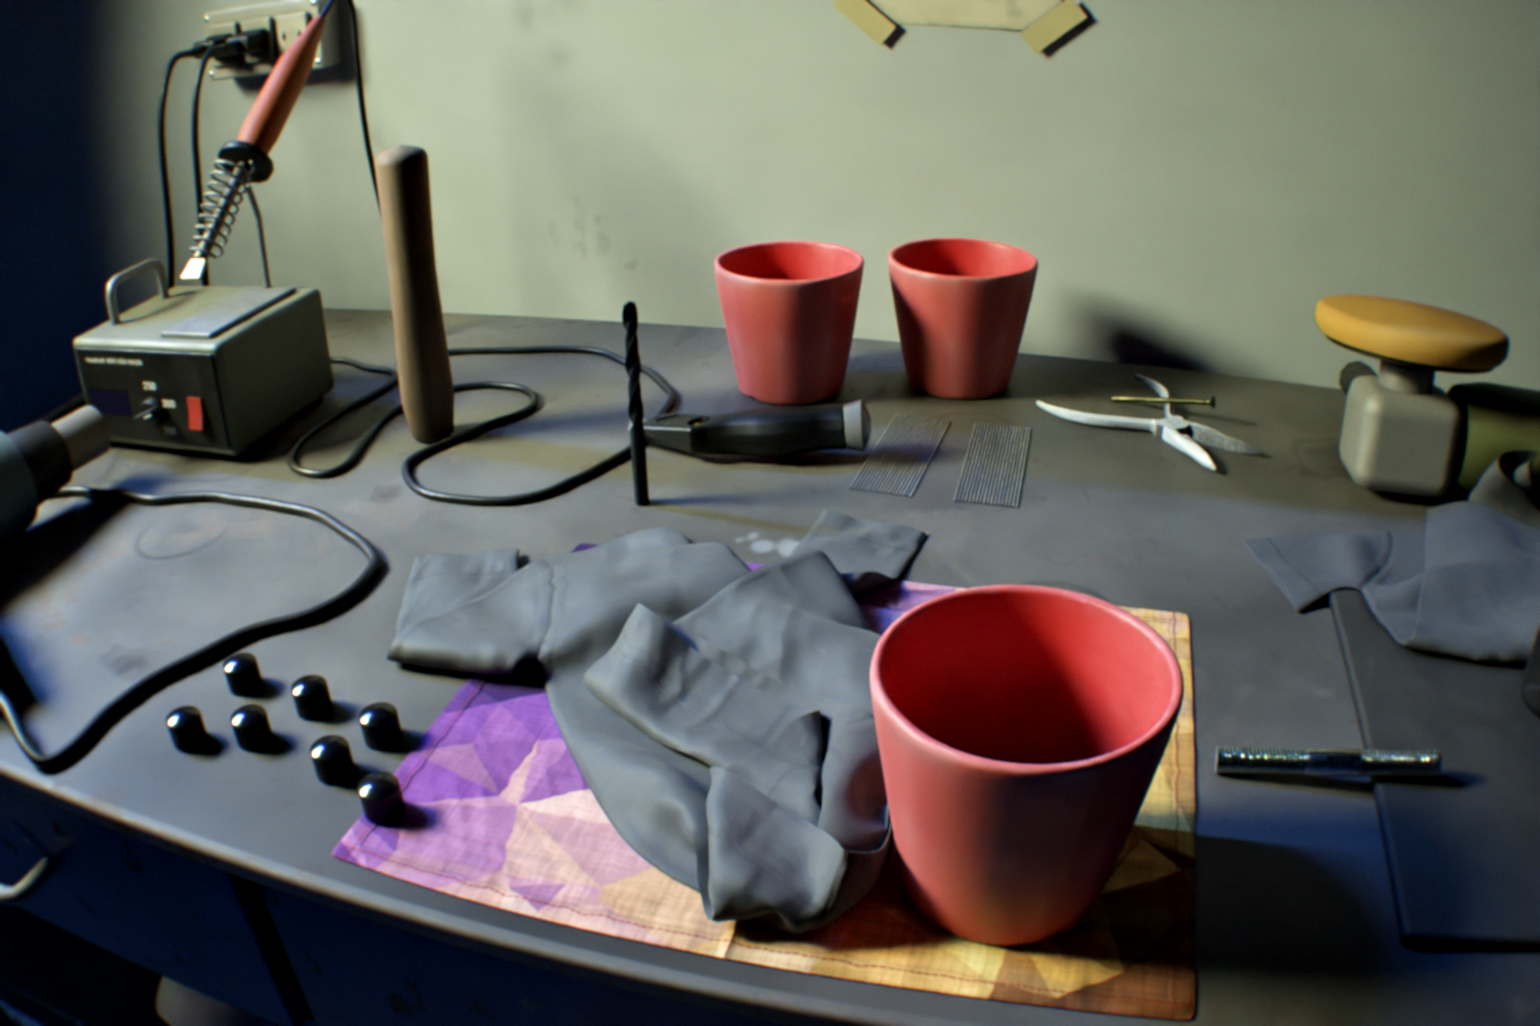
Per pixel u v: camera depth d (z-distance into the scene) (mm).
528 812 465
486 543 668
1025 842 358
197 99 904
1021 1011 372
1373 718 491
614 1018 426
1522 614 533
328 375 861
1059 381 880
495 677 549
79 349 763
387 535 677
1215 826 448
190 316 776
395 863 435
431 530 682
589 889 427
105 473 764
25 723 503
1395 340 629
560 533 678
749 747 489
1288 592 597
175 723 487
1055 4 830
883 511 697
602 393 868
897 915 414
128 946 530
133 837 452
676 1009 413
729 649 535
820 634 532
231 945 489
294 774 483
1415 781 449
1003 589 432
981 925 390
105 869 498
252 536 678
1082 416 802
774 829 418
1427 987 358
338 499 720
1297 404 843
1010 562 642
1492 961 363
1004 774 342
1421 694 504
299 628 587
